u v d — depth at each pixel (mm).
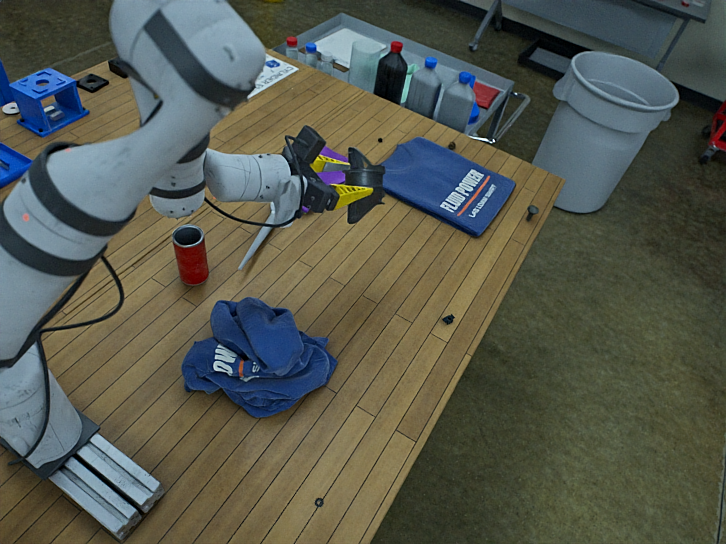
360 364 997
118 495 744
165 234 1143
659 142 3571
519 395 2055
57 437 727
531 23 4333
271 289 1085
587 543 1710
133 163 420
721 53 3770
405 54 2113
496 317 2305
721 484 1920
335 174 1329
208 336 989
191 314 1016
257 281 1094
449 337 1070
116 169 422
